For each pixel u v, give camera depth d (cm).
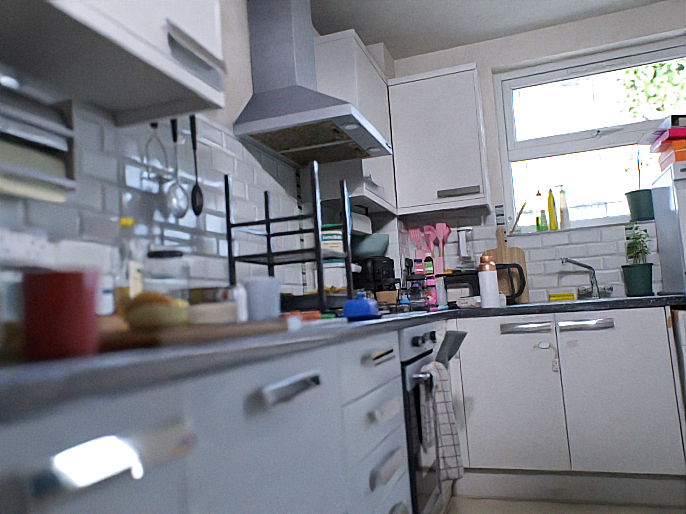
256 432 88.3
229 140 208.5
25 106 114.6
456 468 192.1
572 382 264.0
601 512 251.6
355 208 313.5
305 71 236.1
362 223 294.3
